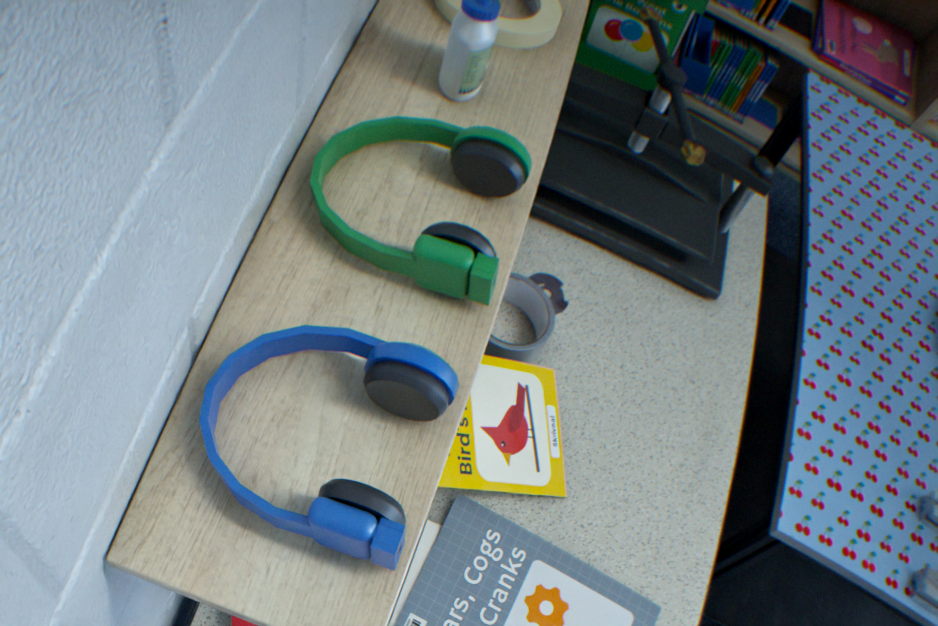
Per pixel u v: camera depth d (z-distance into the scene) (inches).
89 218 14.94
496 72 28.60
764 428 63.86
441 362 23.97
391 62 28.59
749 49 65.59
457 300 26.84
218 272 25.20
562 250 44.99
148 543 25.53
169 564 25.43
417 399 24.45
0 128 10.67
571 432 43.18
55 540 20.68
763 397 64.32
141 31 13.04
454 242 25.02
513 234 27.30
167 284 21.01
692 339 44.20
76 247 14.98
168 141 17.00
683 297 44.64
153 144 16.12
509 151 25.37
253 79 20.07
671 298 44.61
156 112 15.47
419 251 25.01
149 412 24.36
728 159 37.89
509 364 41.24
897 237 45.40
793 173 77.92
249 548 25.51
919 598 40.52
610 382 43.67
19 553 19.13
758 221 45.80
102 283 16.92
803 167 48.23
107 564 26.36
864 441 42.65
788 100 77.38
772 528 42.38
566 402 43.45
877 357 43.63
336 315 26.72
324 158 26.76
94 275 16.48
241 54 18.32
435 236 25.13
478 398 40.24
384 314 26.74
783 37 61.94
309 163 27.70
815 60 61.57
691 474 42.88
